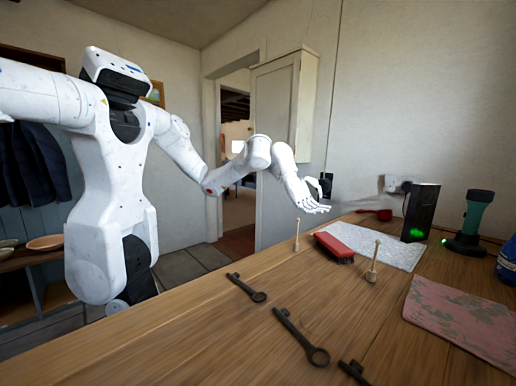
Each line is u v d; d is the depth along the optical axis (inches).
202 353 12.51
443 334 14.08
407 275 21.12
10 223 59.02
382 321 15.26
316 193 53.82
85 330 13.85
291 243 27.67
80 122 16.53
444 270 22.19
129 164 21.64
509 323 15.17
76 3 59.15
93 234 19.84
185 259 88.91
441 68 33.19
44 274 65.76
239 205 176.66
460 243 26.43
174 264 84.85
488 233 31.95
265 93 53.33
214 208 102.47
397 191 39.08
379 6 38.09
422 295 17.83
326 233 27.25
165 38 76.68
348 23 42.37
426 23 33.74
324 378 11.32
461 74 31.66
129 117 21.73
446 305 16.80
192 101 87.95
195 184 96.35
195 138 92.03
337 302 17.07
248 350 12.77
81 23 61.27
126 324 14.40
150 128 23.80
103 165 19.42
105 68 16.97
